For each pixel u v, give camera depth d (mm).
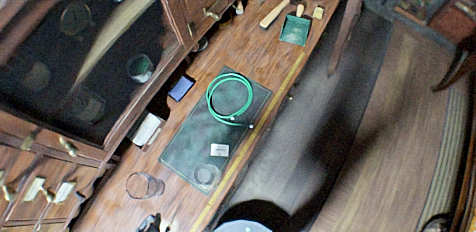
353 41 2071
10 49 228
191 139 807
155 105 857
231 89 881
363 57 2003
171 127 824
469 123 1733
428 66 1976
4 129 261
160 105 857
